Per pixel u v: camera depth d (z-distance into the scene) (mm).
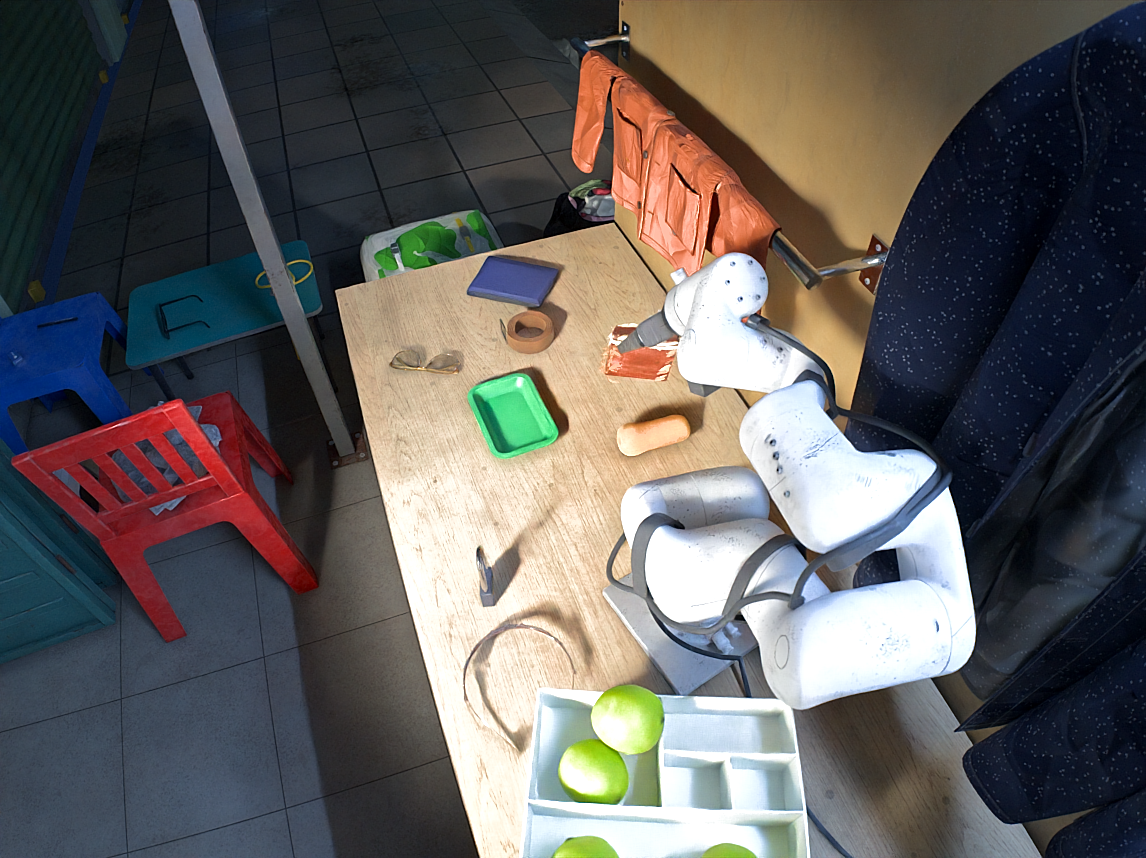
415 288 1592
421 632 1064
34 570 1597
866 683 542
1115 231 438
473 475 1253
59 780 1574
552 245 1681
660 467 1253
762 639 640
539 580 1117
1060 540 606
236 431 1749
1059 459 579
